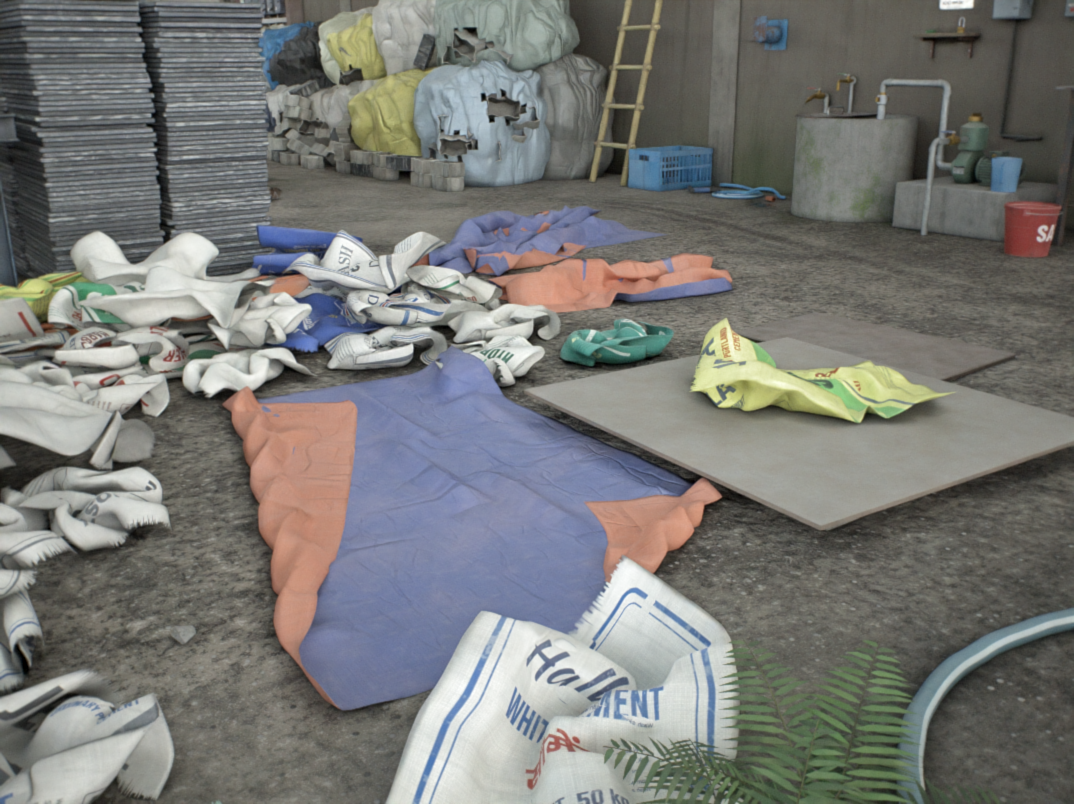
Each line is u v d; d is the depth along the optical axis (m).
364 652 1.804
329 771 1.505
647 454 2.694
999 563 2.104
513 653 1.530
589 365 3.438
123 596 2.001
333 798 1.450
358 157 9.085
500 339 3.485
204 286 3.565
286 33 11.604
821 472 2.377
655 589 1.707
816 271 4.958
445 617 1.916
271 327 3.420
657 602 1.697
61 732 1.477
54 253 4.373
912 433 2.617
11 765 1.493
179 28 4.409
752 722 1.608
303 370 3.324
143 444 2.707
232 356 3.308
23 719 1.565
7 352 3.514
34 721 1.587
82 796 1.377
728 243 5.715
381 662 1.774
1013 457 2.457
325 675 1.736
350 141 9.433
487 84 8.085
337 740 1.573
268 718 1.627
